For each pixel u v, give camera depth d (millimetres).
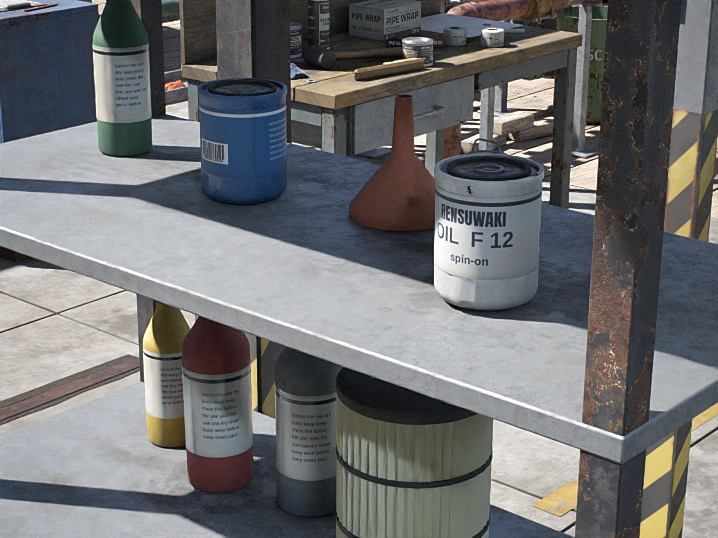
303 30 4698
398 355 1207
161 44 1937
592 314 1061
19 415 4095
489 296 1281
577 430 1093
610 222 1031
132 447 1899
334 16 4793
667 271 1401
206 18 4373
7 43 5011
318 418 1686
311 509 1724
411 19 4798
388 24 4707
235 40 2141
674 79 1008
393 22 4725
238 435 1764
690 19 2895
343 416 1498
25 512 1739
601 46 7073
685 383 1158
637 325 1048
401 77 4209
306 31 4710
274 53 2155
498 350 1218
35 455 1876
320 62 4275
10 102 5075
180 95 5900
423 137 6977
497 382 1158
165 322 1853
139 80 1744
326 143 4072
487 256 1267
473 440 1483
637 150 1003
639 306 1044
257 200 1579
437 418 1448
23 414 4101
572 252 1451
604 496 1095
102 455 1877
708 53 2890
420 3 4819
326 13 4531
